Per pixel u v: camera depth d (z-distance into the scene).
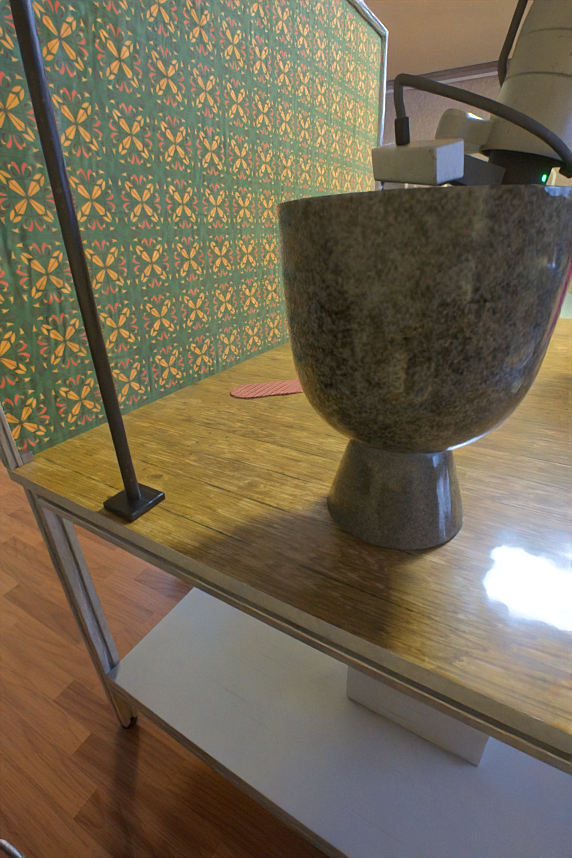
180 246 0.890
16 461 0.658
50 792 0.865
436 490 0.453
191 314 0.961
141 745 0.949
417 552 0.458
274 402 0.883
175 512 0.540
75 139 0.652
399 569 0.436
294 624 0.435
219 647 0.931
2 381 0.632
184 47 0.792
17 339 0.639
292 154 1.183
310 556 0.458
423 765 0.705
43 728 0.986
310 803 0.662
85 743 0.954
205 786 0.872
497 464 0.622
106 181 0.713
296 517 0.523
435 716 0.703
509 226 0.270
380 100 1.620
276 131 1.097
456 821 0.632
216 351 1.065
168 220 0.848
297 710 0.799
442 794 0.665
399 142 0.314
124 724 0.962
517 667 0.332
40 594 1.376
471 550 0.457
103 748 0.944
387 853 0.601
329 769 0.705
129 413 0.855
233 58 0.909
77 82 0.635
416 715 0.728
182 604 1.045
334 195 0.293
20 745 0.951
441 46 2.932
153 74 0.747
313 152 1.279
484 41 2.857
